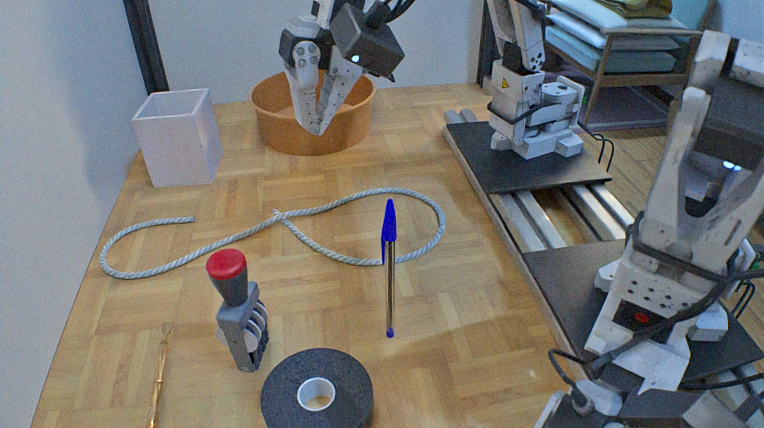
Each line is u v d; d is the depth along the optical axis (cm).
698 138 18.8
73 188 46.8
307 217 55.1
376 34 31.6
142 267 48.5
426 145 68.0
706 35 19.1
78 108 49.1
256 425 35.0
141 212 55.9
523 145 56.0
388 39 32.5
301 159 65.1
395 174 62.1
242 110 77.5
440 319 43.3
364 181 60.8
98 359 39.2
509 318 43.3
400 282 47.0
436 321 43.1
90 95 52.3
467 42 81.2
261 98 71.0
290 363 36.7
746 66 17.4
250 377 38.4
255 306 37.6
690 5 242.8
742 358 33.5
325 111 41.6
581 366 37.2
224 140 69.6
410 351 40.6
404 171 62.6
